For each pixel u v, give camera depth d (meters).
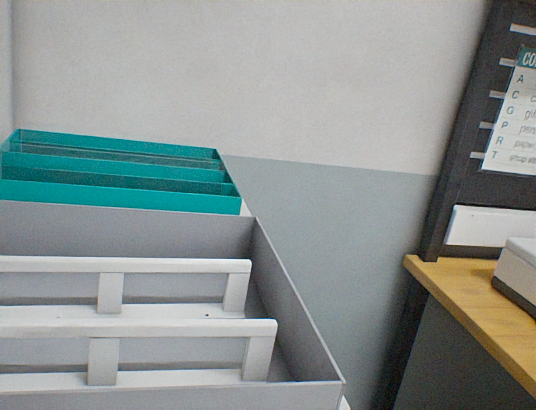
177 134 1.091
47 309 0.475
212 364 0.447
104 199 0.659
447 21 1.140
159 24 1.000
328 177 1.217
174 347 0.461
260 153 1.153
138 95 1.042
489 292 1.205
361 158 1.219
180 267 0.486
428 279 1.230
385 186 1.264
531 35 1.152
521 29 1.156
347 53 1.113
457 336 1.523
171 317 0.497
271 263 0.538
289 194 1.209
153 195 0.673
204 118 1.092
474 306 1.124
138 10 0.982
